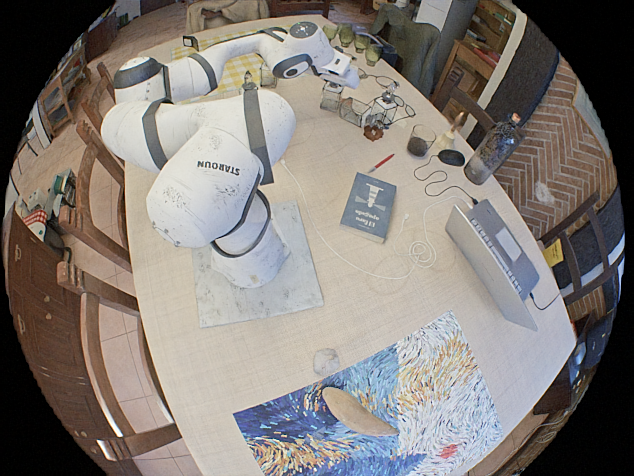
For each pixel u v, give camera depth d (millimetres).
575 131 962
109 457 256
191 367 537
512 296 494
